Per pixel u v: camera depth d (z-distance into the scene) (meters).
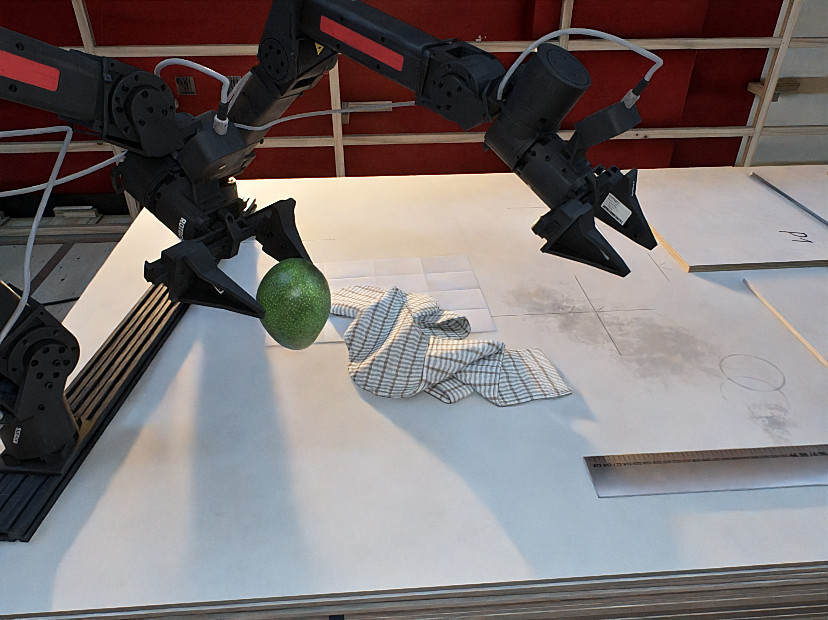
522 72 0.595
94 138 2.730
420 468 0.606
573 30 0.534
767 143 2.956
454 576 0.509
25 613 0.482
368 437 0.642
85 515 0.560
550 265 0.948
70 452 0.588
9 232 2.729
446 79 0.627
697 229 1.026
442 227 1.060
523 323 0.817
